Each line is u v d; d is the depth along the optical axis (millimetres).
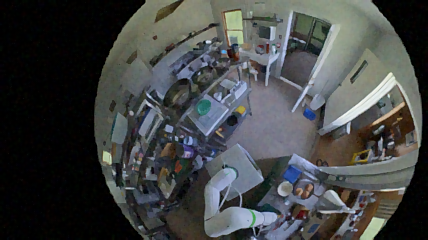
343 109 1160
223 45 2598
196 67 2034
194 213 1125
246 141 1915
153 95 1420
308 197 681
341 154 1722
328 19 613
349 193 1211
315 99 1956
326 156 1738
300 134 1971
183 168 861
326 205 316
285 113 2181
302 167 878
